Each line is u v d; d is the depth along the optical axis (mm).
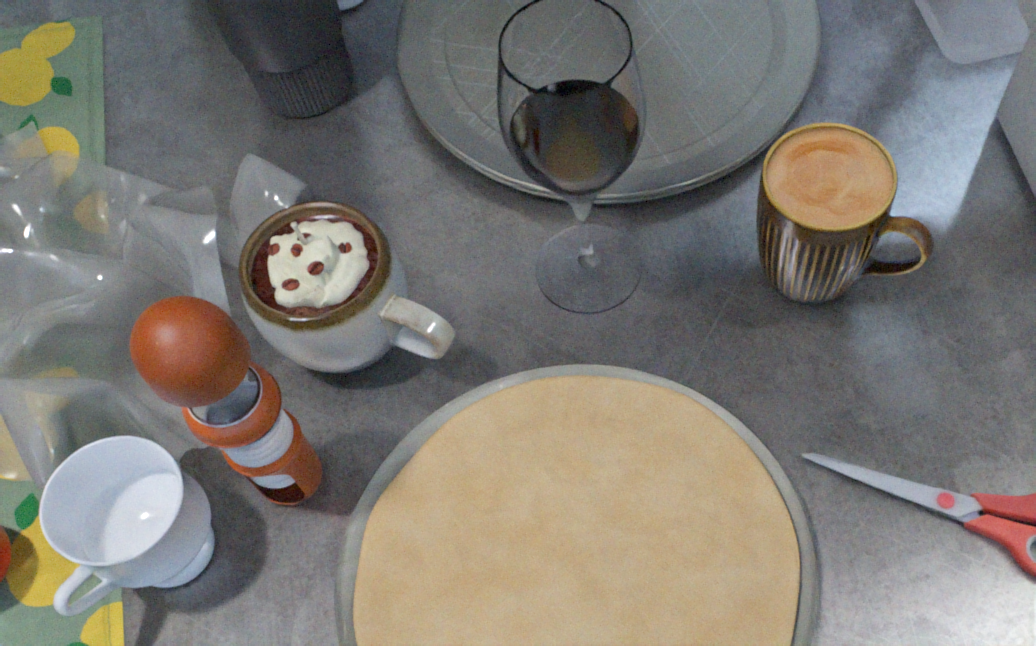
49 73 806
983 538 653
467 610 630
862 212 635
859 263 672
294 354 651
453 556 644
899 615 635
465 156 752
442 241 743
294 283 629
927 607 637
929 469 672
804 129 657
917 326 712
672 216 749
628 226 746
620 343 710
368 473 676
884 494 665
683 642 621
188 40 818
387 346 675
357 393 698
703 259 735
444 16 811
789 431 683
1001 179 757
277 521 664
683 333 712
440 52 798
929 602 638
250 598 645
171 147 778
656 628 625
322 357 650
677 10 813
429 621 628
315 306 635
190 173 769
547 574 639
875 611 636
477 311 721
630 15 811
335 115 788
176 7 831
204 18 826
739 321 715
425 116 766
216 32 821
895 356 703
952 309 716
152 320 497
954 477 669
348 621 629
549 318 718
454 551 645
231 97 795
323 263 627
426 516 653
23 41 818
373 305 635
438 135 759
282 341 640
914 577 644
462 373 702
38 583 649
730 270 731
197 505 610
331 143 778
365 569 637
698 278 729
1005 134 773
